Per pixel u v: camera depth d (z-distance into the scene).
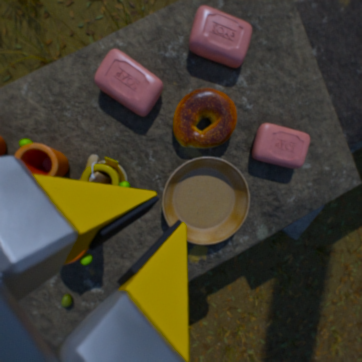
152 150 0.276
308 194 0.310
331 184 0.313
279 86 0.285
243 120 0.285
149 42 0.259
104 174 0.247
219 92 0.251
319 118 0.298
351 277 1.191
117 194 0.050
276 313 1.111
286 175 0.302
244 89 0.280
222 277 1.064
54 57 0.880
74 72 0.254
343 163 0.311
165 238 0.052
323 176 0.309
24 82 0.249
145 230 0.288
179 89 0.270
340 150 0.308
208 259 0.304
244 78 0.278
